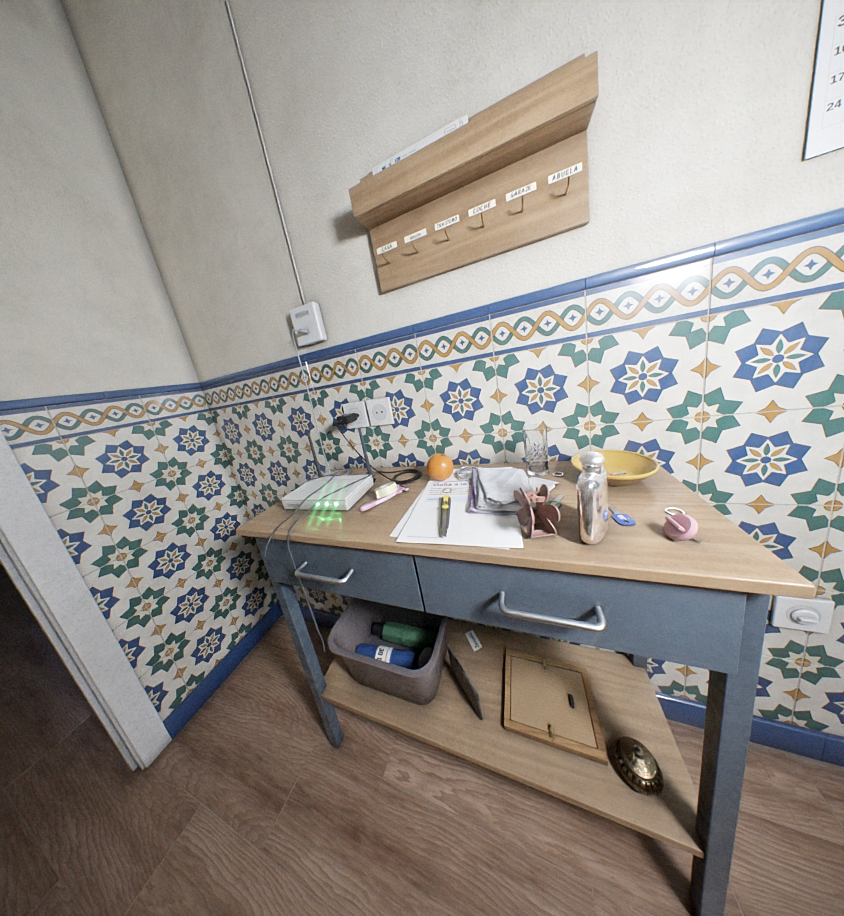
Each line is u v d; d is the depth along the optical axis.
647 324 0.519
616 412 0.578
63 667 1.255
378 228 0.639
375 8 0.538
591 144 0.479
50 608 0.690
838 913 0.459
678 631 0.323
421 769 0.717
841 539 0.503
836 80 0.371
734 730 0.349
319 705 0.756
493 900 0.526
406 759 0.741
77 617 0.729
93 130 0.850
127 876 0.636
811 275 0.429
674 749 0.533
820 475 0.489
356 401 0.817
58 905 0.615
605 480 0.353
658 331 0.516
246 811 0.702
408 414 0.764
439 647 0.661
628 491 0.461
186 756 0.839
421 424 0.758
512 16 0.471
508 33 0.479
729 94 0.410
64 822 0.746
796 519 0.518
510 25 0.475
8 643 1.478
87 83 0.847
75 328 0.778
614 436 0.592
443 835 0.610
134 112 0.822
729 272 0.460
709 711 0.376
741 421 0.508
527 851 0.571
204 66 0.701
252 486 1.131
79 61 0.835
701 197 0.449
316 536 0.510
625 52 0.436
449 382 0.695
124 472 0.846
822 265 0.422
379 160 0.611
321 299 0.765
